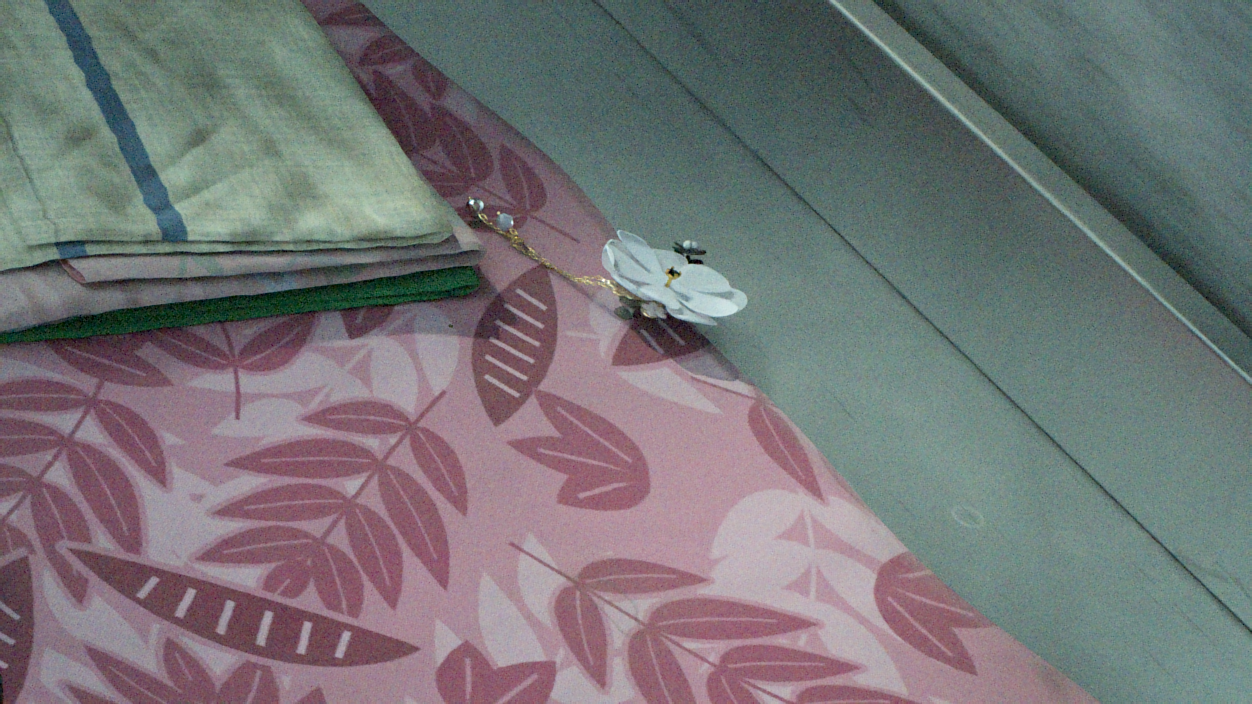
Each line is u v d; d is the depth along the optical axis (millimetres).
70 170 1081
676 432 1082
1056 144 1145
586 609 1008
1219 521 1079
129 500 996
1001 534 1086
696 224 1177
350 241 1091
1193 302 1080
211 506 1002
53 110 1104
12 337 1036
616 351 1107
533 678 979
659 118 1223
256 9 1179
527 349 1097
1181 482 1088
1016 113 1157
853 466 1094
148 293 1052
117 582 968
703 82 1233
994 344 1143
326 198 1103
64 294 1040
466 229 1114
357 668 965
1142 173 1117
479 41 1233
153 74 1133
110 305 1045
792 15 1188
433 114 1187
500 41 1236
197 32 1158
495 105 1203
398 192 1112
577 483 1052
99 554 975
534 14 1256
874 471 1095
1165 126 1105
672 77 1246
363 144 1131
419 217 1101
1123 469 1107
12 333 1037
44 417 1015
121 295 1048
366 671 965
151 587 970
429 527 1019
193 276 1060
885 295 1172
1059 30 1133
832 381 1126
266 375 1055
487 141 1182
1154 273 1088
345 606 983
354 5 1228
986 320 1143
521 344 1099
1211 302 1105
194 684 944
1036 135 1152
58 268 1053
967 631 1042
